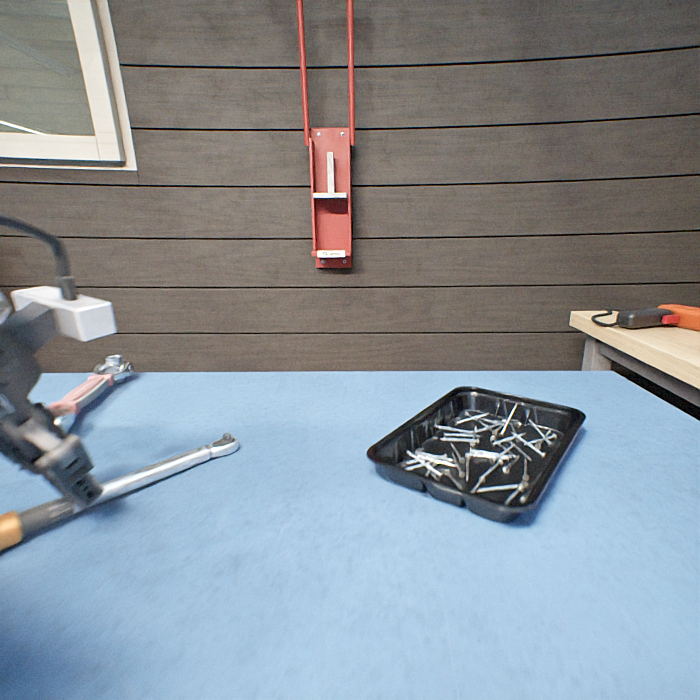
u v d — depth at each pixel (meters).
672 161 1.174
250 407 0.633
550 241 1.230
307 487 0.441
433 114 1.153
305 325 1.308
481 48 1.115
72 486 0.379
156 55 1.136
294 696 0.253
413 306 1.286
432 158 1.180
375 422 0.581
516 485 0.432
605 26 1.101
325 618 0.299
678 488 0.442
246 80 1.144
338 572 0.336
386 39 1.114
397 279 1.266
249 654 0.277
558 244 1.231
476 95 1.140
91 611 0.311
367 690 0.256
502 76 1.129
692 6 1.091
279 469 0.473
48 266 1.281
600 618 0.301
